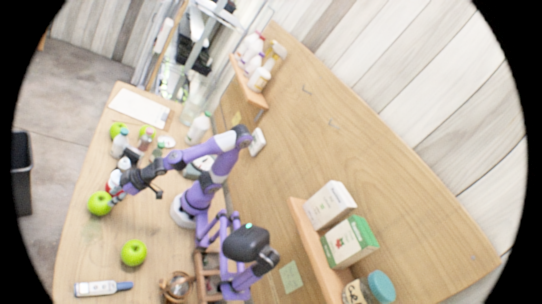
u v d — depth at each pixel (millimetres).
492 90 382
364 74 653
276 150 864
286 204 747
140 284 623
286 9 1131
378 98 595
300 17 1004
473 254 341
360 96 644
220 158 715
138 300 590
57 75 2028
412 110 514
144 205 814
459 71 443
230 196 1090
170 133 1182
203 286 700
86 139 1800
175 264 733
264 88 1058
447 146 437
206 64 1606
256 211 866
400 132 526
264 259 392
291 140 809
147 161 963
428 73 499
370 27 670
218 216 655
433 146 459
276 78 996
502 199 336
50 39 2275
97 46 2631
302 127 780
